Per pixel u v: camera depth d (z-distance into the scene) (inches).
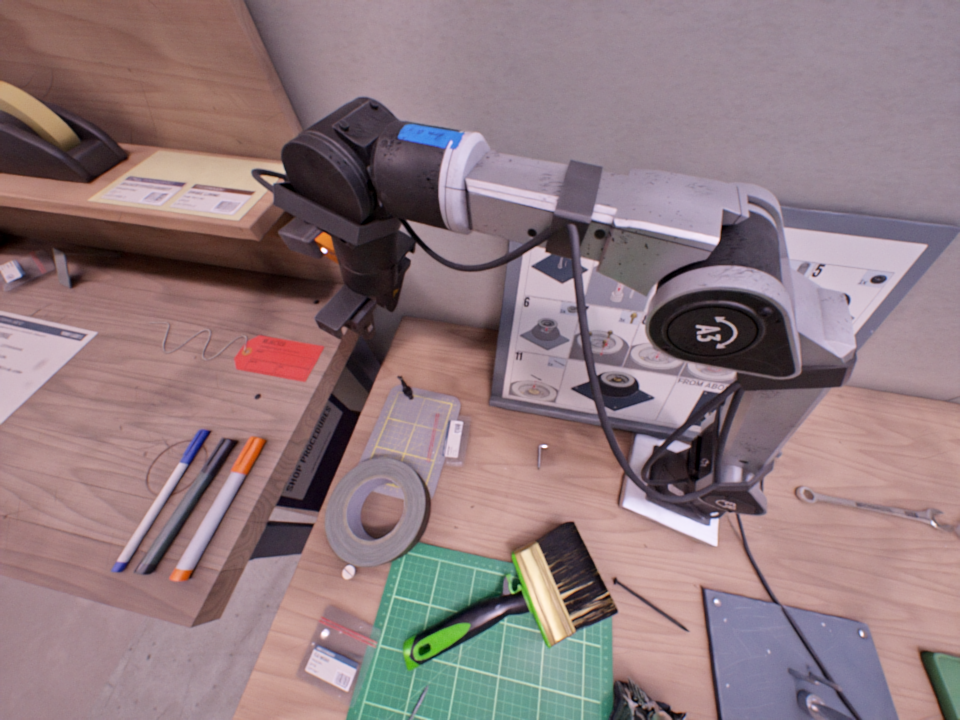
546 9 9.36
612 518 17.65
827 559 16.68
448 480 18.64
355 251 10.19
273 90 11.24
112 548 12.75
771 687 13.84
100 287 20.15
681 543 17.03
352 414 31.97
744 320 5.68
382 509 17.81
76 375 16.85
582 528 17.38
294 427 15.43
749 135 11.03
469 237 17.21
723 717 13.36
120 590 12.04
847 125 10.31
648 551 16.83
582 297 6.30
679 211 5.90
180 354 17.57
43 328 18.42
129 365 17.19
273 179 12.72
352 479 16.64
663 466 17.04
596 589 14.37
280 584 43.90
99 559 12.55
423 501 16.11
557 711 13.60
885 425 20.56
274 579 44.19
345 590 15.88
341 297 12.25
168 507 13.55
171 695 38.09
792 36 8.90
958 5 7.92
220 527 13.17
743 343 6.10
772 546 16.98
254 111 11.94
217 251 19.84
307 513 31.02
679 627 15.20
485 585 15.91
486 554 16.72
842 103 9.88
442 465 18.95
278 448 14.90
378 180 7.39
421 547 16.75
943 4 7.95
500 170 6.99
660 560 16.62
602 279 15.21
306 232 11.71
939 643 14.92
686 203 6.01
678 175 6.56
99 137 12.58
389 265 11.50
